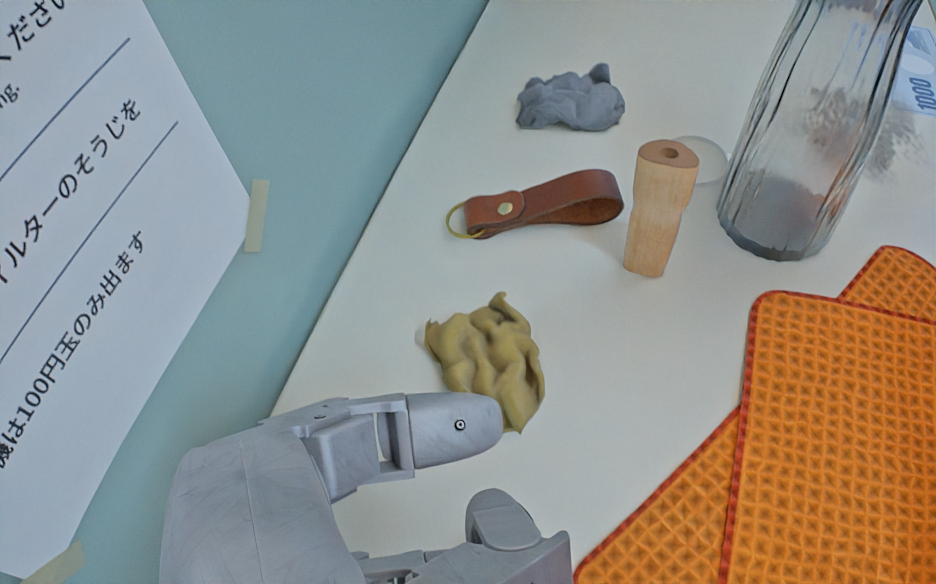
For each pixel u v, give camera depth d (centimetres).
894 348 32.9
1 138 17.8
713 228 40.1
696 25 53.1
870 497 28.6
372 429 18.6
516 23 56.1
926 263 36.0
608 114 45.2
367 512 32.4
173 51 24.6
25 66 17.9
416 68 49.2
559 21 55.5
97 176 22.1
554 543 14.2
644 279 38.5
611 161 44.5
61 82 19.5
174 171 26.1
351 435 17.7
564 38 53.9
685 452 32.0
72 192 21.1
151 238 25.6
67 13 18.9
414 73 49.0
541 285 39.2
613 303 37.8
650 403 33.9
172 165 25.9
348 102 40.0
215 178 28.9
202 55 26.3
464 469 33.1
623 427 33.3
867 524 27.9
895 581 26.0
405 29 45.6
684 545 29.1
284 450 14.1
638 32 53.3
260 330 35.9
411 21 46.3
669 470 31.6
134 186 24.1
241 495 11.9
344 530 32.0
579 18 55.5
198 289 29.4
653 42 52.2
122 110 22.5
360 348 38.2
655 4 55.7
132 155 23.6
